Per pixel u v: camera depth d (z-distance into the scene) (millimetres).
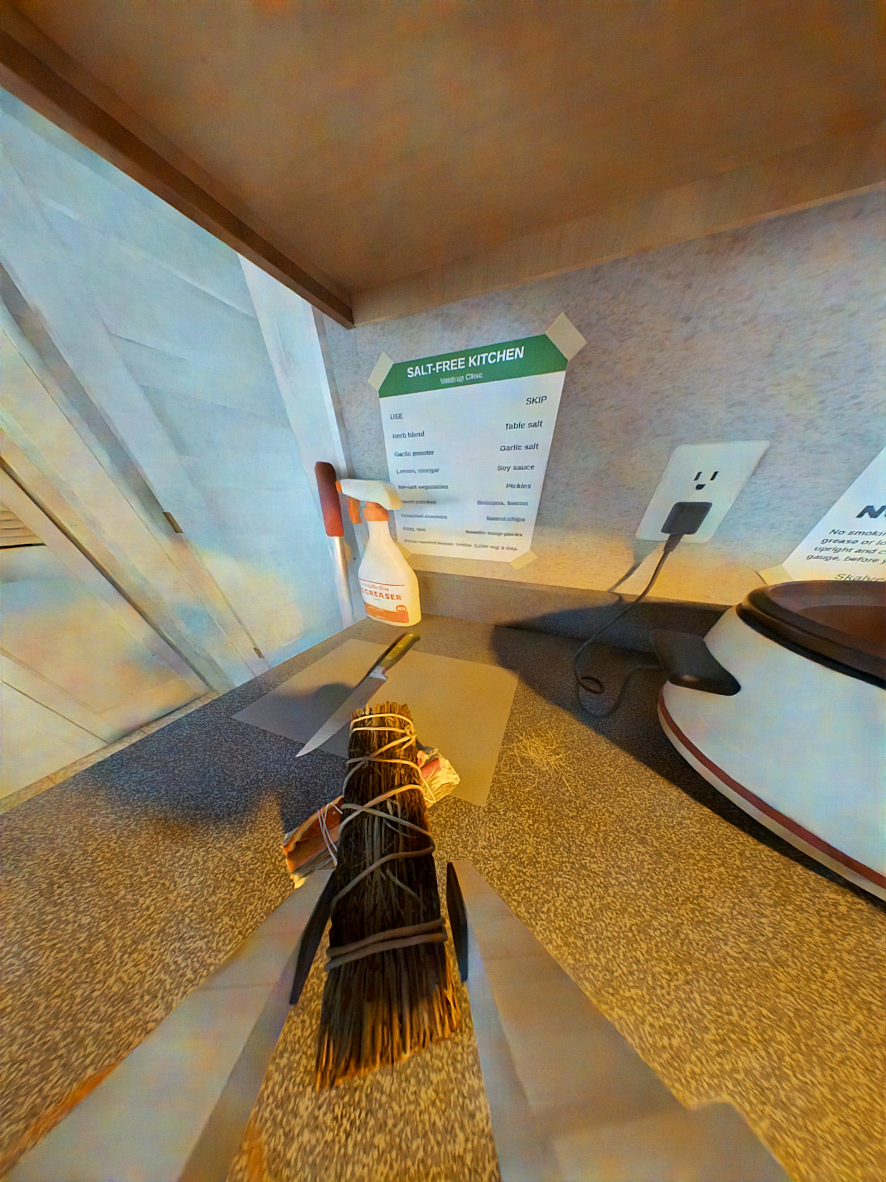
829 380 203
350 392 333
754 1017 109
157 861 155
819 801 136
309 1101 94
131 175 154
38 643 858
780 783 148
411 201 187
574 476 298
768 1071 99
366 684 292
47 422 675
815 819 139
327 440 363
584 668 332
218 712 261
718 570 300
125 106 141
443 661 344
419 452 344
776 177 164
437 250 224
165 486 867
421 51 124
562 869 152
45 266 601
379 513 341
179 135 153
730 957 123
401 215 196
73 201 610
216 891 143
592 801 187
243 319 933
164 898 140
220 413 944
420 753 183
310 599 1514
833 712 125
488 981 57
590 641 356
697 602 322
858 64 127
